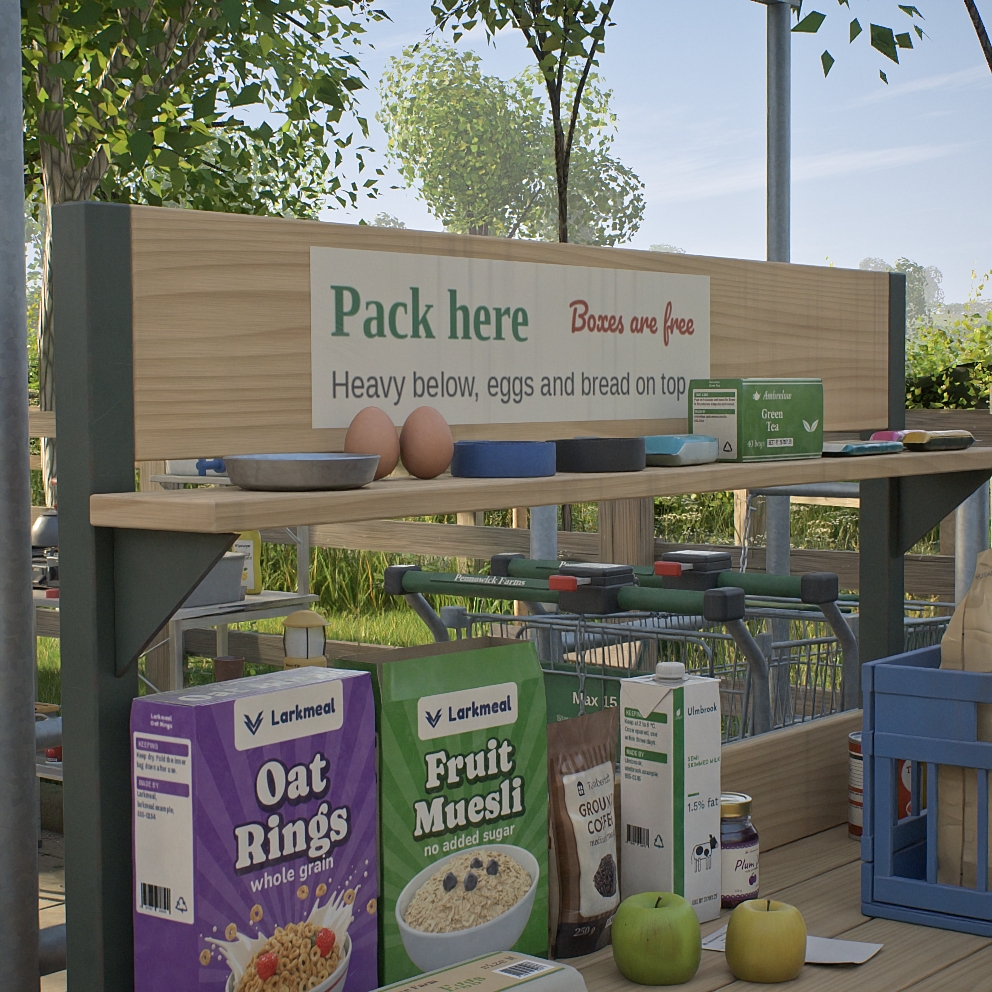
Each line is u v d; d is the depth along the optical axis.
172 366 1.373
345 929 1.413
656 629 2.729
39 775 4.817
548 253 1.706
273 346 1.449
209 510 1.233
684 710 1.731
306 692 1.372
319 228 1.483
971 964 1.630
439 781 1.497
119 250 1.332
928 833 1.740
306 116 11.266
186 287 1.381
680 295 1.868
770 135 3.889
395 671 1.465
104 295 1.323
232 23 6.332
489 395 1.648
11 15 1.468
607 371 1.779
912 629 3.101
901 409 2.226
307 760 1.374
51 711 5.360
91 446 1.319
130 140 6.447
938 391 13.704
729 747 1.977
